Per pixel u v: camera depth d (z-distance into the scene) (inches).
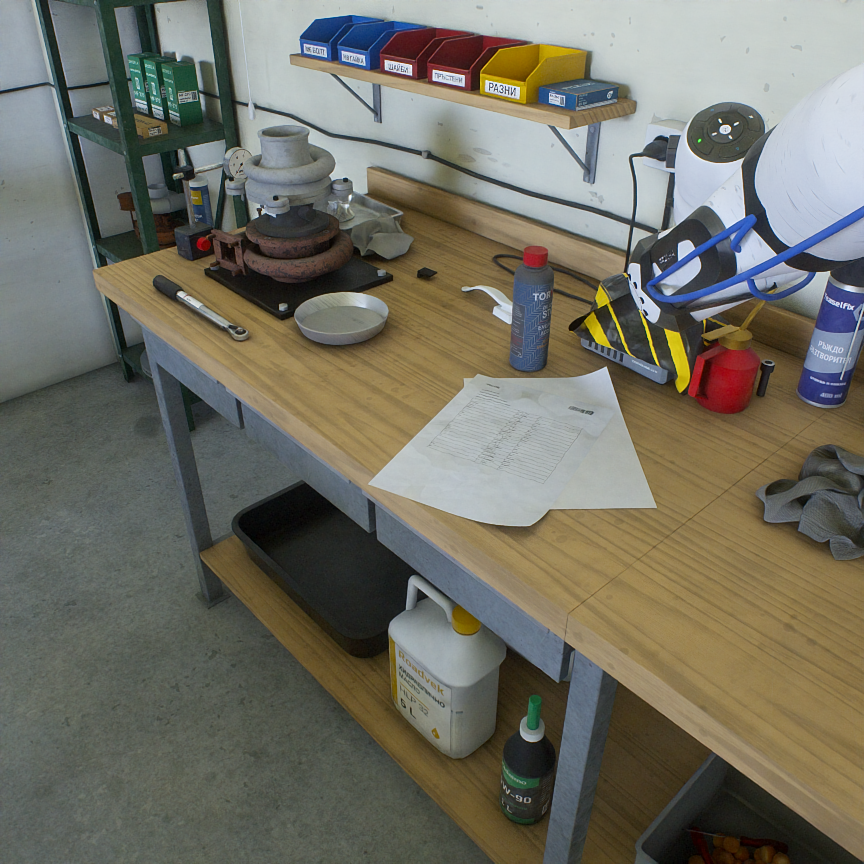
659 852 48.51
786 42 42.95
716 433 41.56
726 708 27.65
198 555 74.11
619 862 50.07
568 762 39.29
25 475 94.54
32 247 102.31
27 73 93.44
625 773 55.23
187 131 87.25
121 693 68.87
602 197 56.13
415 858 57.04
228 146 89.23
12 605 77.32
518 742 49.17
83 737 65.21
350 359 48.12
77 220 104.75
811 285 47.19
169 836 58.32
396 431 41.81
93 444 99.79
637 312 43.12
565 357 48.24
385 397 44.57
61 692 68.90
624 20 49.64
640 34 49.20
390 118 69.68
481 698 53.70
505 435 41.36
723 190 23.28
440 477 38.51
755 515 36.15
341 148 76.61
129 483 93.25
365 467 39.26
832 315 40.99
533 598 32.72
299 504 76.71
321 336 48.53
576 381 45.84
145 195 85.19
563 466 39.15
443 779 54.96
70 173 101.64
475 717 54.33
